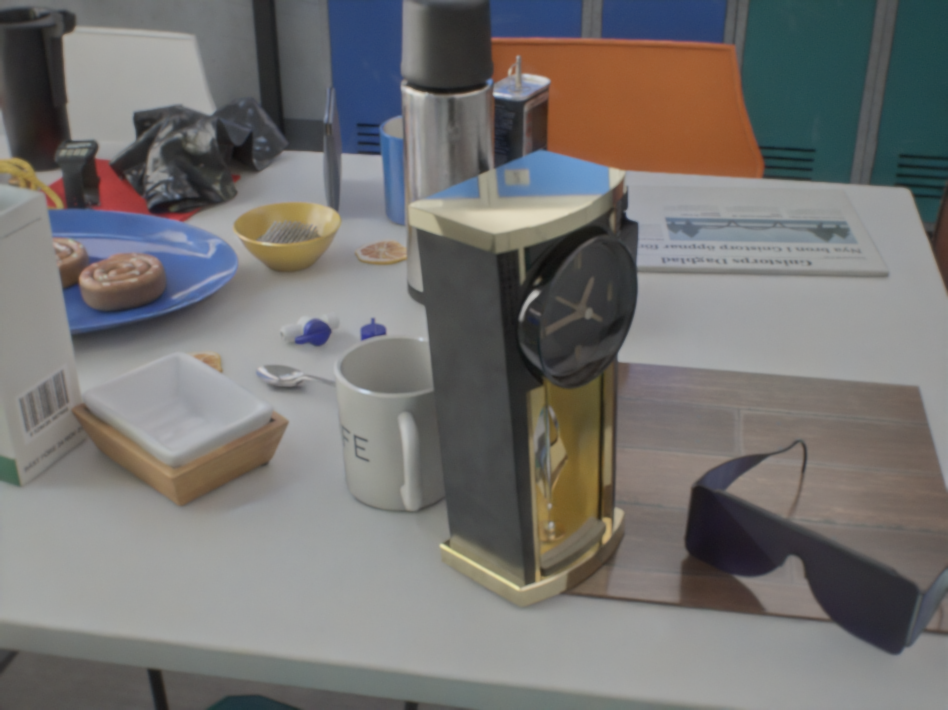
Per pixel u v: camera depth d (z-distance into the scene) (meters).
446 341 0.692
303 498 0.839
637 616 0.736
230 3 3.269
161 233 1.174
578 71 1.593
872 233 1.222
